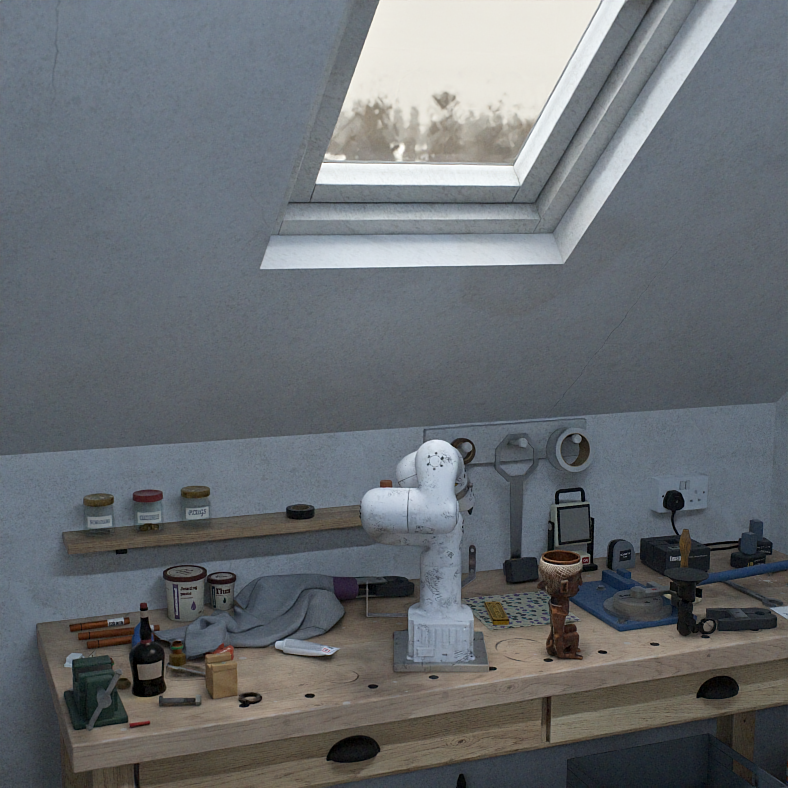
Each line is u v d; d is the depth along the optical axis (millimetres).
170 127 1772
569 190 2265
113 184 1851
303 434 2712
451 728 2312
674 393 2981
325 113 1982
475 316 2440
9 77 1620
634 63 1999
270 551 2727
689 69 1936
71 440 2496
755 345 2853
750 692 2564
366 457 2778
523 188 2286
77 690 2089
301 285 2202
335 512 2716
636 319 2607
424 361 2552
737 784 2931
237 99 1754
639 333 2666
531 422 2902
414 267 2237
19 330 2121
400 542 2333
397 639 2432
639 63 2000
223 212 1970
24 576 2537
